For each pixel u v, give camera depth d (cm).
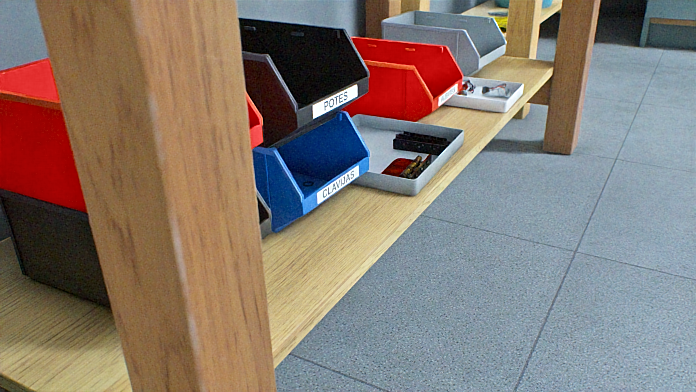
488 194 112.2
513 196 111.3
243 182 30.6
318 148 73.7
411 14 123.7
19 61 71.6
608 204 107.7
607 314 80.5
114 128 26.1
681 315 80.0
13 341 50.6
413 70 87.0
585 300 83.3
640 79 174.4
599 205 107.5
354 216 68.4
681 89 165.3
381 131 90.7
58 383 46.1
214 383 32.1
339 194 73.3
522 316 80.5
